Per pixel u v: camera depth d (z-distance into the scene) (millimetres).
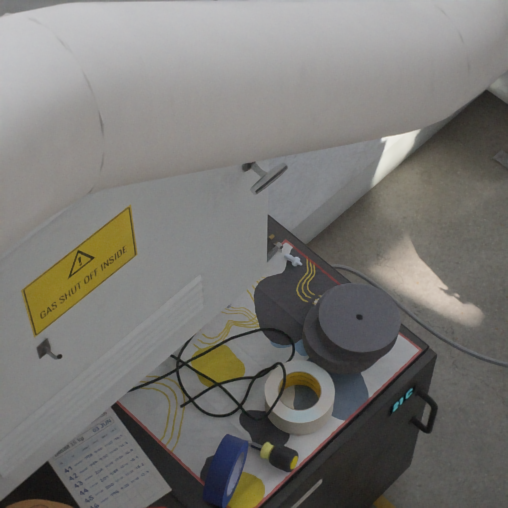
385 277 3269
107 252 1893
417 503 2945
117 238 1890
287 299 2546
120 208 1844
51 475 2350
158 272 2055
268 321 2519
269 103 1150
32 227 989
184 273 2126
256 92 1129
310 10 1255
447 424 3050
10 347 1856
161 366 2467
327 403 2368
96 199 1781
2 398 1931
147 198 1884
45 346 1926
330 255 3305
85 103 967
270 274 2577
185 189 1952
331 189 3226
